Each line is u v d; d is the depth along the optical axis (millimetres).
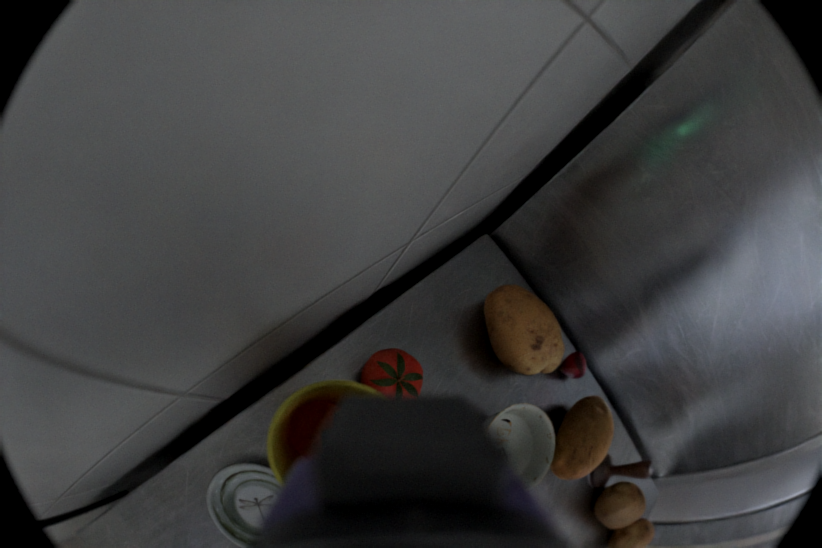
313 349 383
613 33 91
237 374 195
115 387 65
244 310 116
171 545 122
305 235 103
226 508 169
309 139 61
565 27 71
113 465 104
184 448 291
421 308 335
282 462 146
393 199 134
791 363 117
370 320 308
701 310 236
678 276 249
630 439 385
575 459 270
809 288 85
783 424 117
